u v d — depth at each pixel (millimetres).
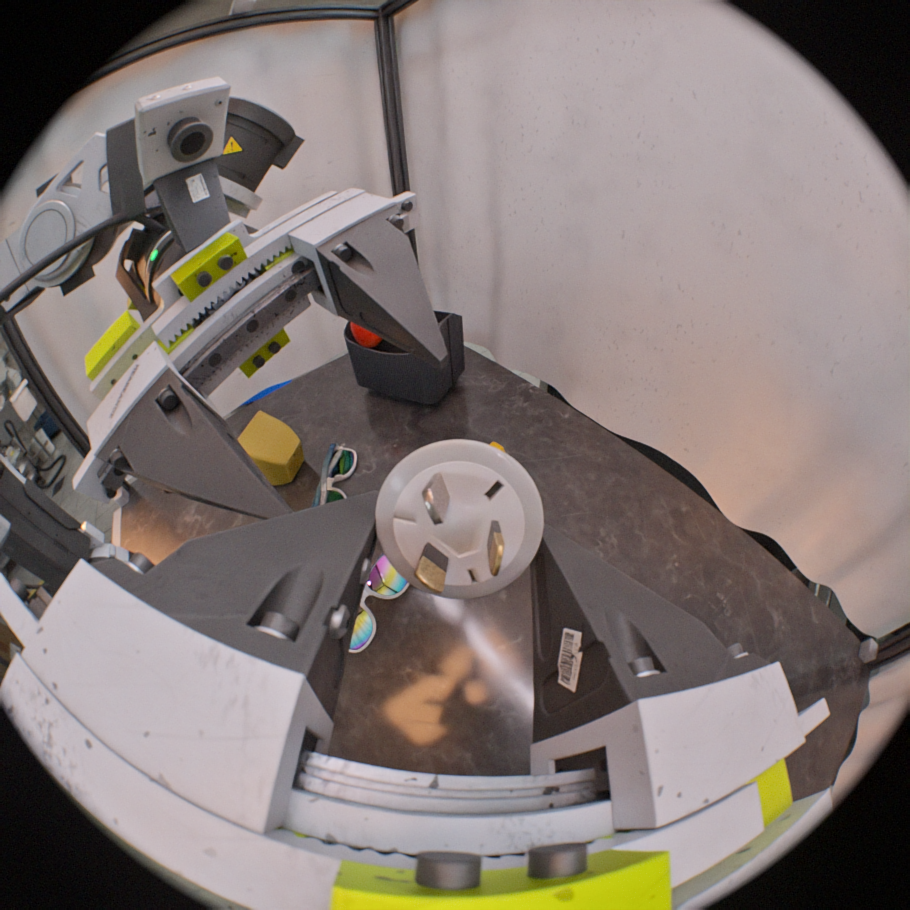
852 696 132
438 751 241
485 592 77
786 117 86
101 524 1263
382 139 486
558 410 567
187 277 81
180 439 78
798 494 286
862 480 196
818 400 218
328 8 176
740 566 336
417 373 520
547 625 70
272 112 98
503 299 564
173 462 77
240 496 82
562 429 535
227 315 101
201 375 101
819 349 200
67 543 155
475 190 473
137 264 121
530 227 434
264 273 108
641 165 254
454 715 269
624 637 52
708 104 141
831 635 216
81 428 365
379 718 266
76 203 53
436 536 75
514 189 406
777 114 91
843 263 132
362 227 108
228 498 81
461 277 627
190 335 96
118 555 219
